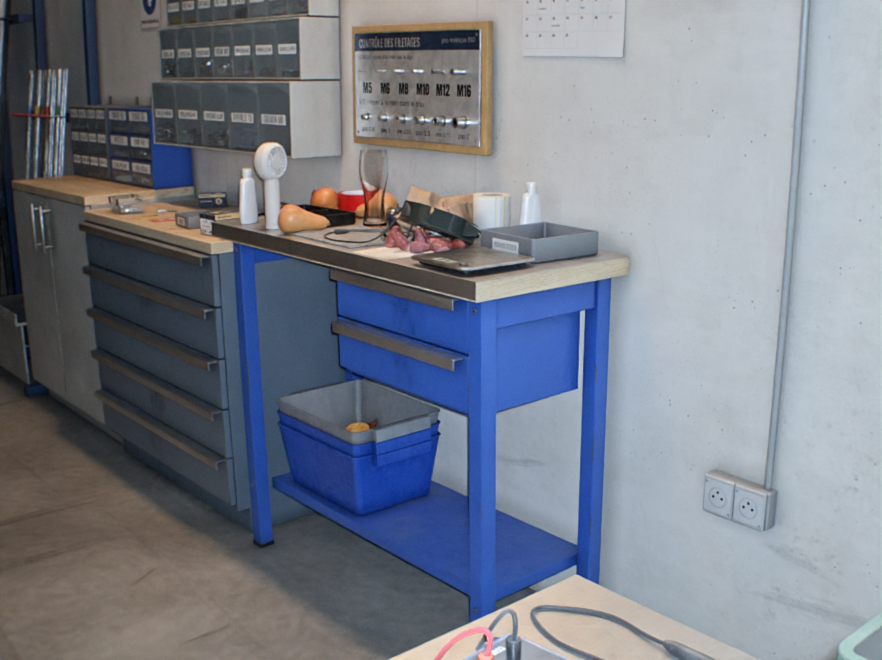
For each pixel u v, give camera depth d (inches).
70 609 96.54
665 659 28.63
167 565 106.30
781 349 76.49
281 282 109.94
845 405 74.26
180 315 111.41
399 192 106.34
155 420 122.15
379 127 104.59
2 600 97.38
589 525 92.36
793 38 71.03
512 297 79.32
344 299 89.84
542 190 91.68
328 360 116.69
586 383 89.05
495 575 89.94
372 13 103.74
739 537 83.73
